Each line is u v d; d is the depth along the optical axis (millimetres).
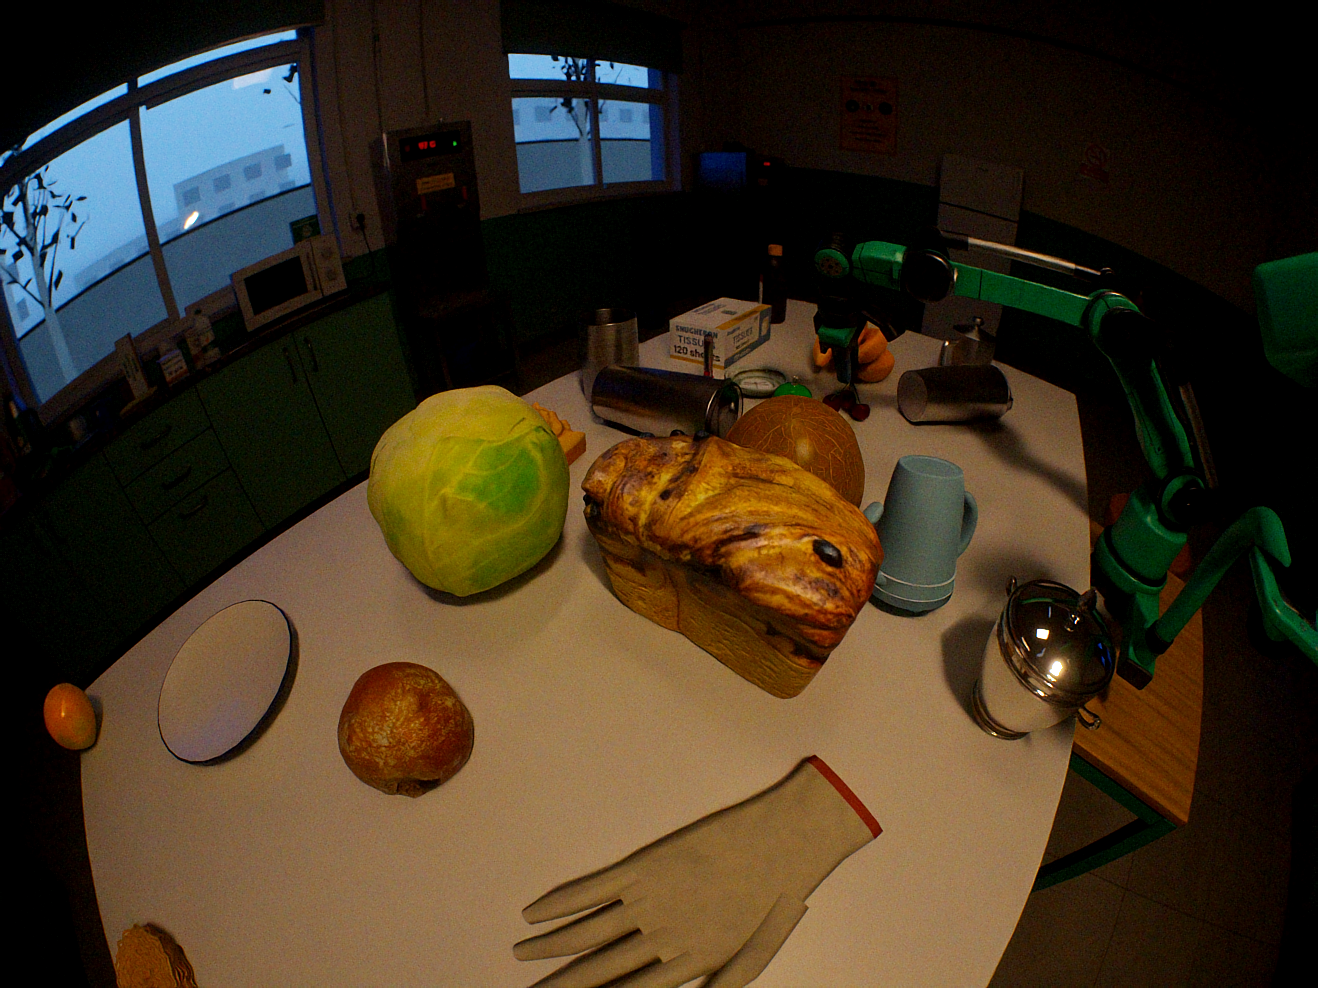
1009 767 255
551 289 2817
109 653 988
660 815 265
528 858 241
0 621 642
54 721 174
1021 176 1812
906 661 338
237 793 241
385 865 226
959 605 375
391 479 302
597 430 622
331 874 212
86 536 852
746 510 269
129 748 238
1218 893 337
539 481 339
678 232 3413
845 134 2810
